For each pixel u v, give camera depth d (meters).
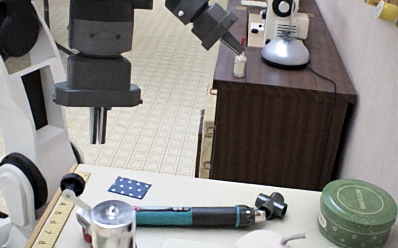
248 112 1.374
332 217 0.795
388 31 1.126
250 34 1.692
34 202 1.093
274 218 0.862
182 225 0.831
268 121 1.380
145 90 3.035
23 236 1.220
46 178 1.075
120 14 0.635
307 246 0.802
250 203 0.896
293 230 0.836
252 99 1.354
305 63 1.440
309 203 0.906
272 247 0.650
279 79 1.361
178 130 2.621
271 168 1.451
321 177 1.447
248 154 1.438
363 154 1.232
